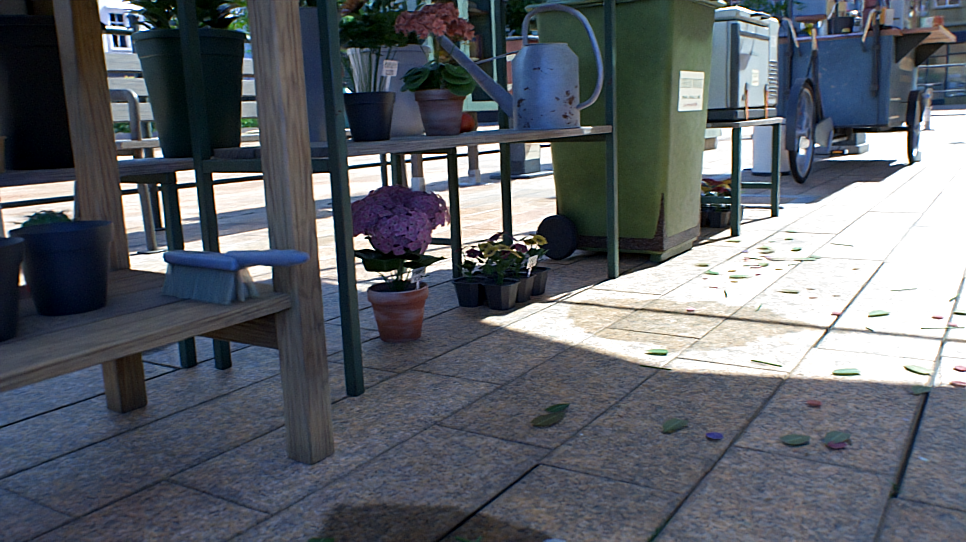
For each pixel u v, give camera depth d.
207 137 1.564
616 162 2.307
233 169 1.509
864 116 5.411
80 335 0.940
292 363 1.141
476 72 2.217
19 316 1.053
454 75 1.810
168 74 1.666
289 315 1.127
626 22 2.426
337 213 1.385
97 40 1.319
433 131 1.851
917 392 1.333
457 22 1.850
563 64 2.064
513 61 2.112
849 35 5.266
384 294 1.739
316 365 1.151
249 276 1.088
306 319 1.129
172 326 0.964
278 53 1.056
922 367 1.454
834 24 5.461
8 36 1.371
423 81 1.780
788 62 5.580
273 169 1.094
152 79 1.686
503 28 2.422
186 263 1.112
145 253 3.221
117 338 0.919
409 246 1.652
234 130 1.761
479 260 2.138
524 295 2.105
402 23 1.826
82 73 1.302
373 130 1.611
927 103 11.904
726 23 2.926
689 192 2.676
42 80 1.406
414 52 2.222
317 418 1.160
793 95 4.630
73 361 0.862
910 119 5.759
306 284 1.125
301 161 1.102
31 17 1.370
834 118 5.513
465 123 2.058
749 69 3.063
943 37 5.816
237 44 1.728
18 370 0.815
